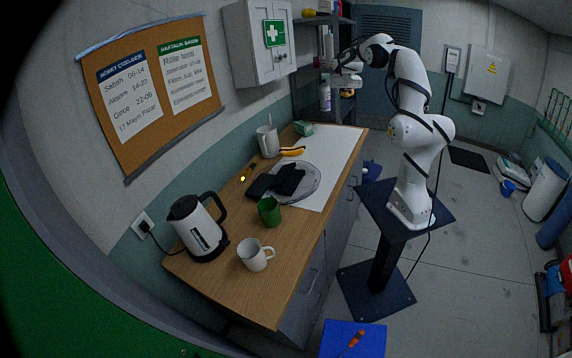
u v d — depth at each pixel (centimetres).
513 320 112.4
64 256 12.3
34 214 6.9
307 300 92.2
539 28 94.0
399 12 179.4
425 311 134.0
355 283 153.7
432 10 174.5
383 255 110.6
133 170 52.3
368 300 143.6
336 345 86.7
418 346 117.1
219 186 101.0
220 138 92.5
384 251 108.1
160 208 68.9
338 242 132.5
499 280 139.9
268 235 78.8
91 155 35.1
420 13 170.0
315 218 83.6
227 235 79.6
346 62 82.8
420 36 196.1
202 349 44.8
